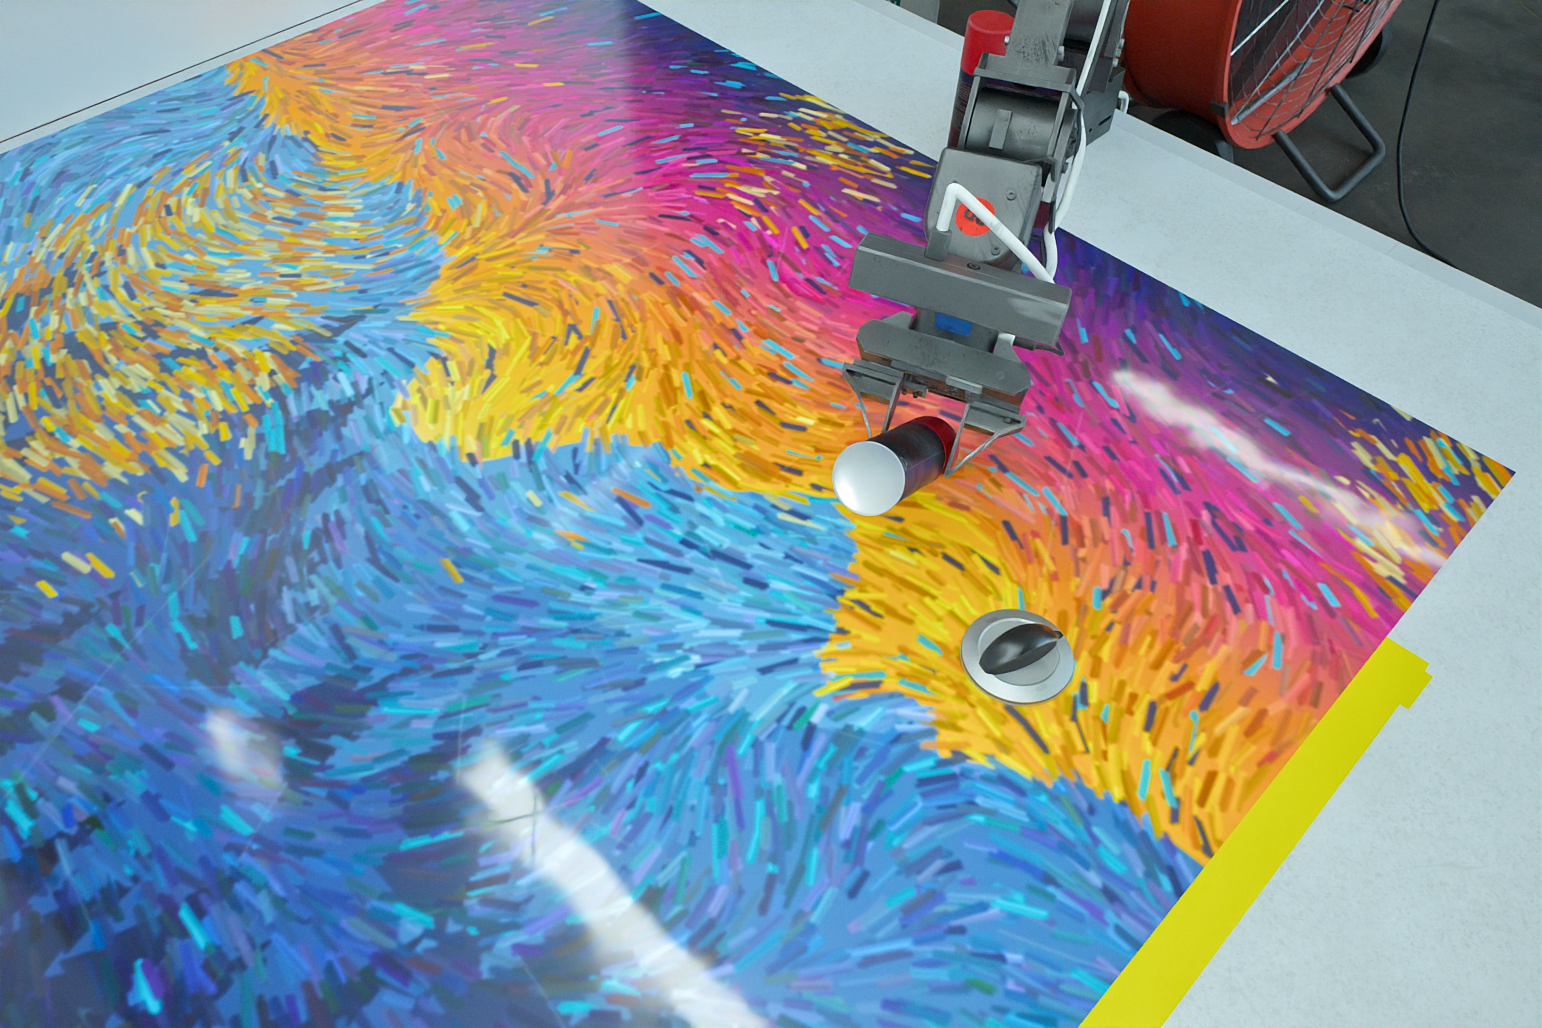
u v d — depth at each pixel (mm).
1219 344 991
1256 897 688
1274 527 865
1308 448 916
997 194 698
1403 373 973
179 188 1112
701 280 1036
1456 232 2289
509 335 987
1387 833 714
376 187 1117
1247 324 1009
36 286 1019
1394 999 652
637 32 1306
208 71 1244
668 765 736
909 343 744
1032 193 694
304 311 1003
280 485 879
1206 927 676
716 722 756
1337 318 1016
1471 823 719
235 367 958
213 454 898
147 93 1217
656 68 1259
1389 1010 648
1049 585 829
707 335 990
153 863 691
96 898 678
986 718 760
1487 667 791
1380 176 2405
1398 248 1084
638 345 981
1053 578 833
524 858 696
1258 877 695
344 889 683
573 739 747
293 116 1192
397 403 935
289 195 1107
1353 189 2375
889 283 678
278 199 1103
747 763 738
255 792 721
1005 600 820
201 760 734
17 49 1124
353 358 967
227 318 996
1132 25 2019
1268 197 1132
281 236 1068
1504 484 895
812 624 805
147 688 766
